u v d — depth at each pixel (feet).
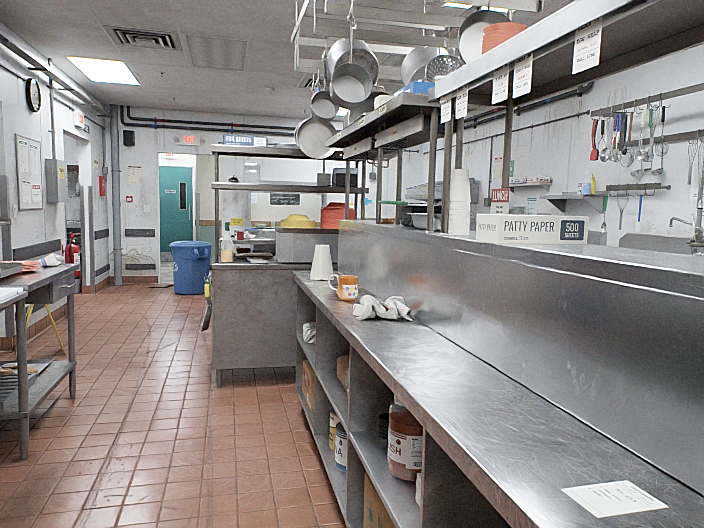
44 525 7.543
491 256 4.890
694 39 3.880
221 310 12.773
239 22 14.441
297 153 12.782
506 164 6.187
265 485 8.649
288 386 13.324
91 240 25.210
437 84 5.607
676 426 2.919
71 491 8.396
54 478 8.774
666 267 3.020
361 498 6.744
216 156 12.440
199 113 28.764
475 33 7.464
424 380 4.422
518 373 4.446
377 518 5.731
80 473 8.944
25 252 16.587
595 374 3.534
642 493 2.757
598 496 2.710
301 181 30.321
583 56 3.427
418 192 27.351
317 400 9.103
